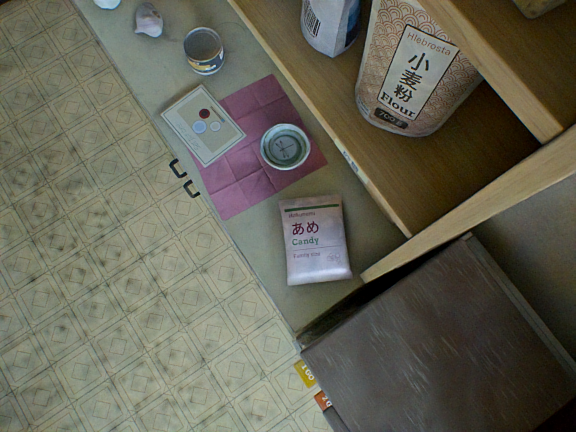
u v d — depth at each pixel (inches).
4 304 66.43
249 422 62.68
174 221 69.20
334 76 21.54
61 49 75.98
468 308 32.02
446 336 31.59
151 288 66.90
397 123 20.01
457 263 32.75
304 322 33.14
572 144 8.92
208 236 68.65
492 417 30.39
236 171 35.72
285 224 33.75
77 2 39.35
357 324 31.79
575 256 28.84
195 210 69.58
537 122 9.50
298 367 45.10
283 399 63.35
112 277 67.28
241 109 36.94
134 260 67.85
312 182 35.57
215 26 38.77
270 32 22.09
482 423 30.30
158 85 37.52
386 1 15.25
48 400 63.40
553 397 30.66
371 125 20.96
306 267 33.03
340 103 21.22
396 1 15.06
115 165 71.28
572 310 32.61
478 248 33.95
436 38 15.34
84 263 67.77
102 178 70.79
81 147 71.98
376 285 49.54
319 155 36.04
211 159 35.86
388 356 31.30
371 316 31.91
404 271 39.84
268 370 64.23
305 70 21.61
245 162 35.90
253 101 37.10
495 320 31.83
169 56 38.13
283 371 64.19
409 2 14.80
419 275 32.56
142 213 69.50
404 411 30.49
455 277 32.52
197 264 67.69
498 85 9.87
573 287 30.92
